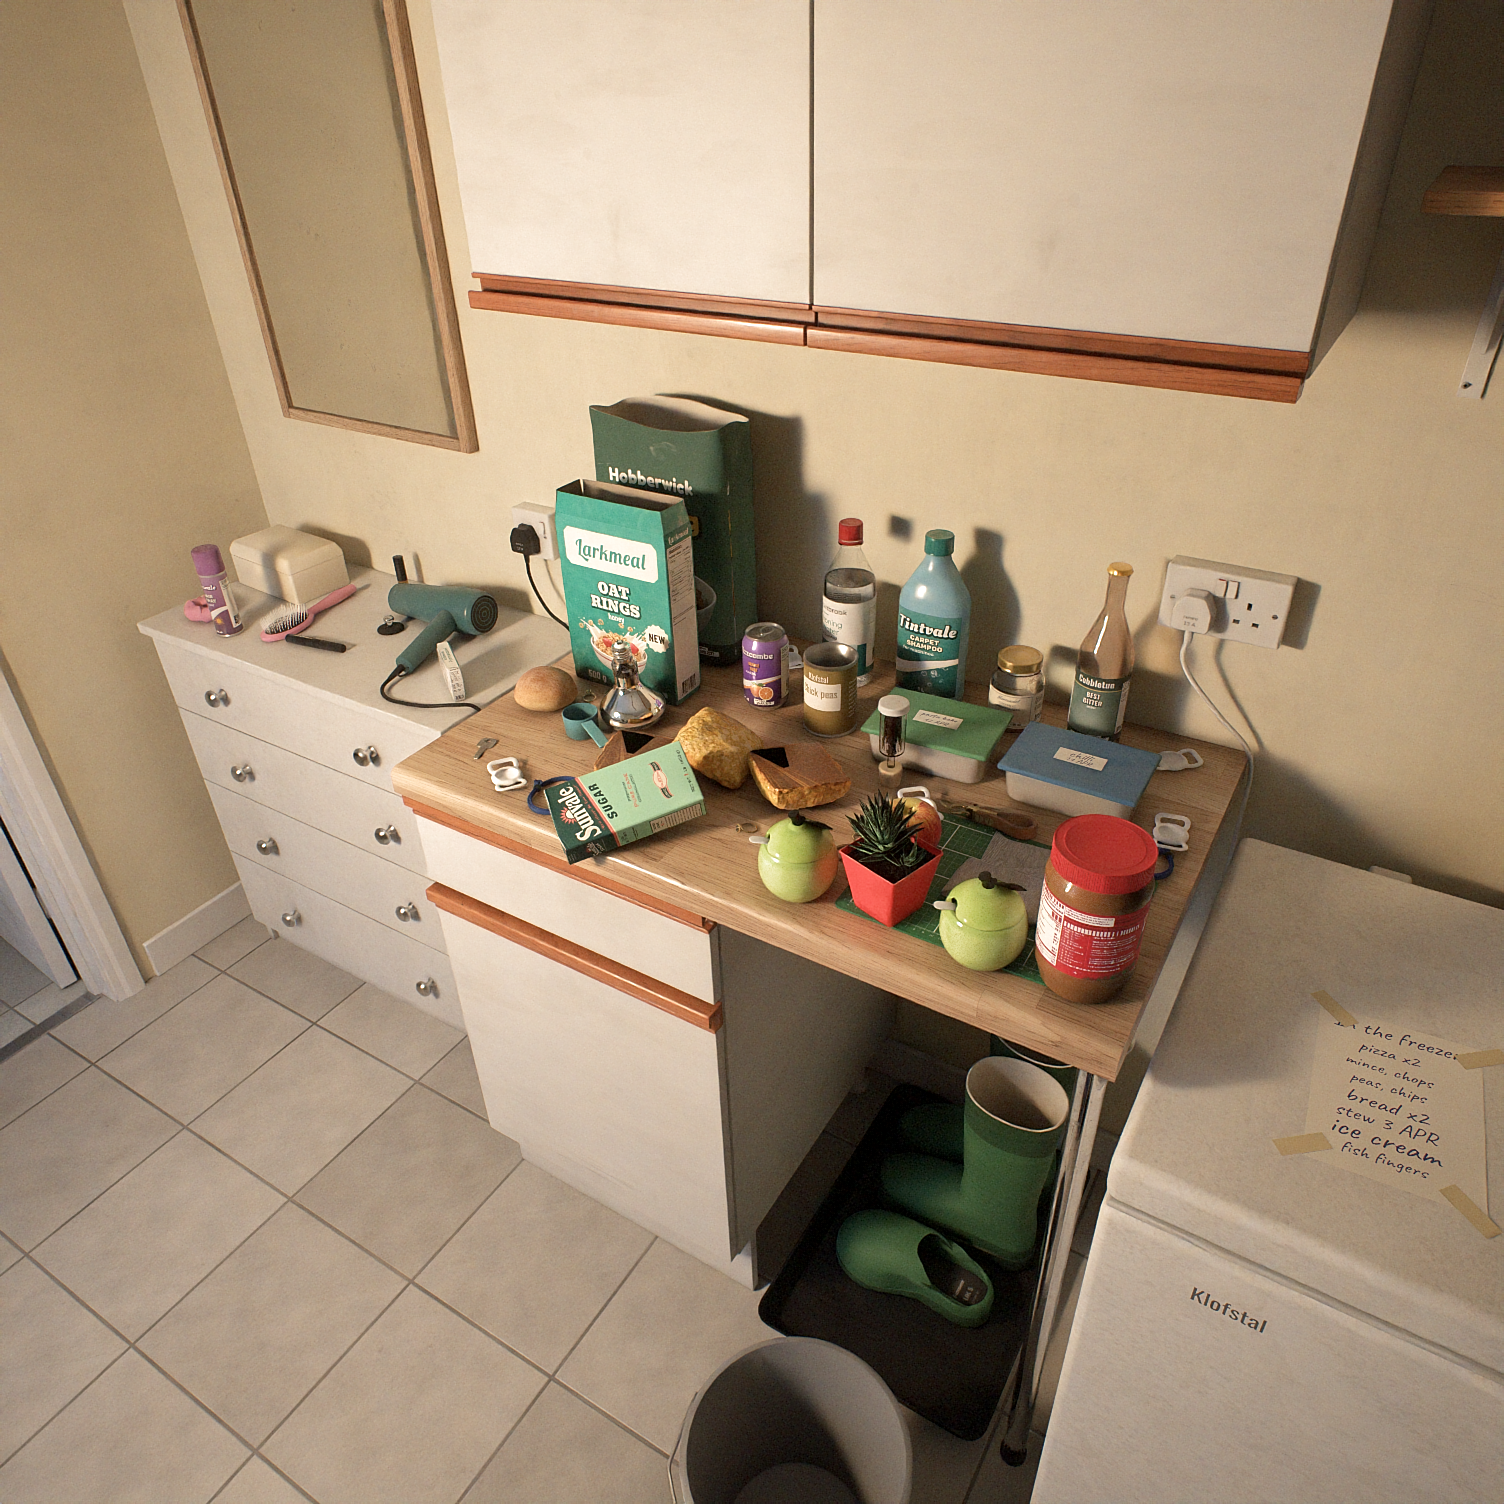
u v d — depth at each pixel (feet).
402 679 6.105
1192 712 4.811
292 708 6.370
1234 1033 3.684
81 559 6.766
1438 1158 3.258
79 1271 6.062
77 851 7.195
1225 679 4.661
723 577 5.233
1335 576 4.232
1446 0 3.290
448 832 4.927
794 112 3.427
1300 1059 3.584
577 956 4.799
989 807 4.463
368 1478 5.147
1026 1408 4.849
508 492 6.395
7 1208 6.406
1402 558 4.079
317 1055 7.331
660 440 4.999
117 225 6.429
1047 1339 4.558
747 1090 5.023
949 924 3.598
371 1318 5.798
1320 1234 3.063
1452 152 3.450
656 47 3.561
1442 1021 3.707
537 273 4.242
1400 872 4.663
